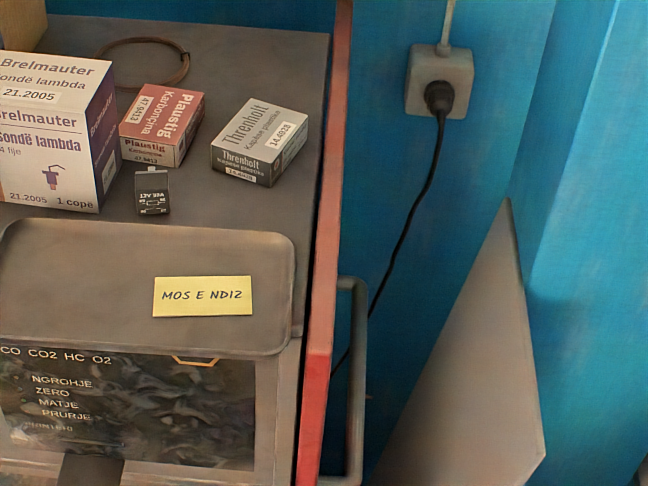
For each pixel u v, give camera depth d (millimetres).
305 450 751
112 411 831
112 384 800
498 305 1212
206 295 686
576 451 1416
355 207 1362
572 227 1069
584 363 1253
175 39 957
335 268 721
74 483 868
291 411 746
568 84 1015
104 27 968
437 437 1387
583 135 971
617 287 1139
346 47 963
